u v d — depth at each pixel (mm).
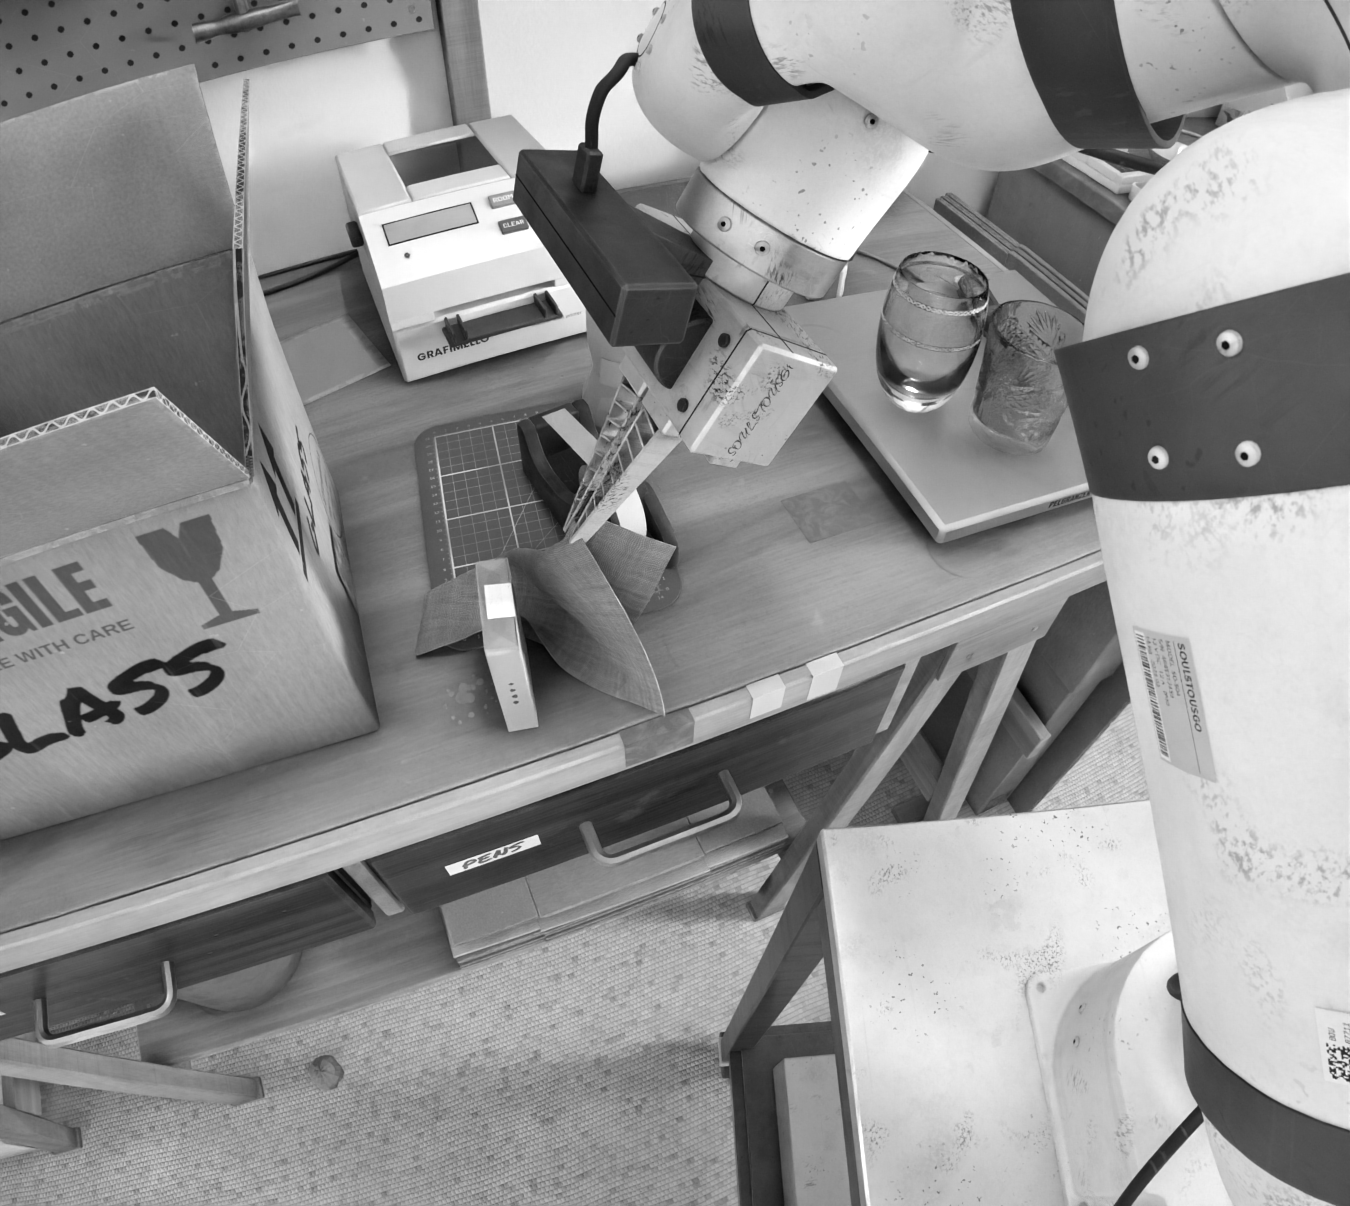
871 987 411
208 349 524
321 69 760
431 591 598
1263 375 93
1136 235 111
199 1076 1011
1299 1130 123
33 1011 519
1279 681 105
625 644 508
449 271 676
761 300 350
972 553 628
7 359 465
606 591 479
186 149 431
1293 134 91
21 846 478
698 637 582
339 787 513
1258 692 109
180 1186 1036
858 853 456
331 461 691
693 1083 1163
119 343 493
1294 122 93
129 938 488
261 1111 1115
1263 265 91
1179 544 114
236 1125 1099
